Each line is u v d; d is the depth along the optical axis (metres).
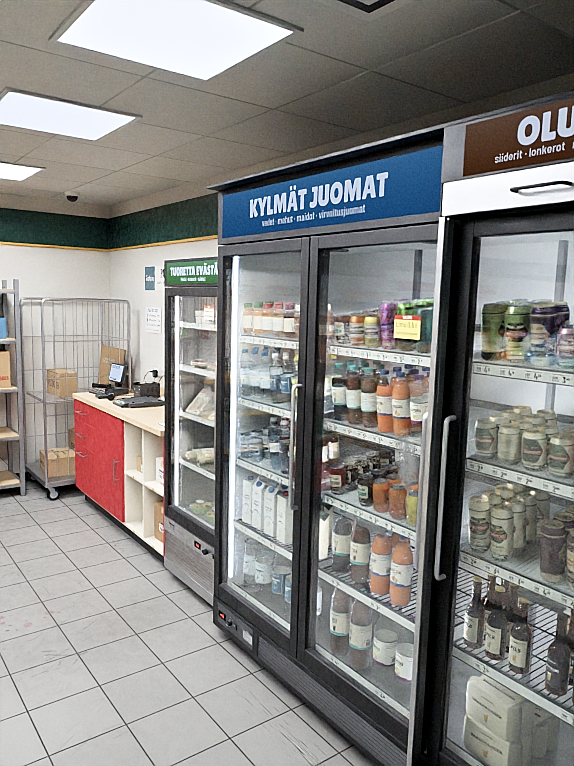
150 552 4.090
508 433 1.783
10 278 5.312
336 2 1.665
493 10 1.733
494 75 2.222
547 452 1.767
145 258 5.157
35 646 2.976
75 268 5.628
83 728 2.423
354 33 1.905
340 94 2.471
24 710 2.519
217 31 1.895
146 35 1.938
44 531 4.413
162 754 2.297
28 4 1.772
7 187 4.884
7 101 2.648
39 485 5.463
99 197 5.262
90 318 5.767
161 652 2.954
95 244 5.691
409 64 2.141
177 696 2.632
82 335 5.687
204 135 3.161
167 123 2.952
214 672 2.807
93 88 2.479
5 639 3.029
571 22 1.793
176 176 4.249
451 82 2.304
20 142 3.405
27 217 5.315
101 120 2.897
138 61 2.155
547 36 1.890
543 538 1.705
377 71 2.214
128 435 4.216
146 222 5.057
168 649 2.980
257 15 1.777
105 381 5.605
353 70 2.210
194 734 2.406
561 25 1.814
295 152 3.462
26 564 3.870
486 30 1.860
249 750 2.329
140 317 5.311
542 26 1.824
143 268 5.201
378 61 2.122
